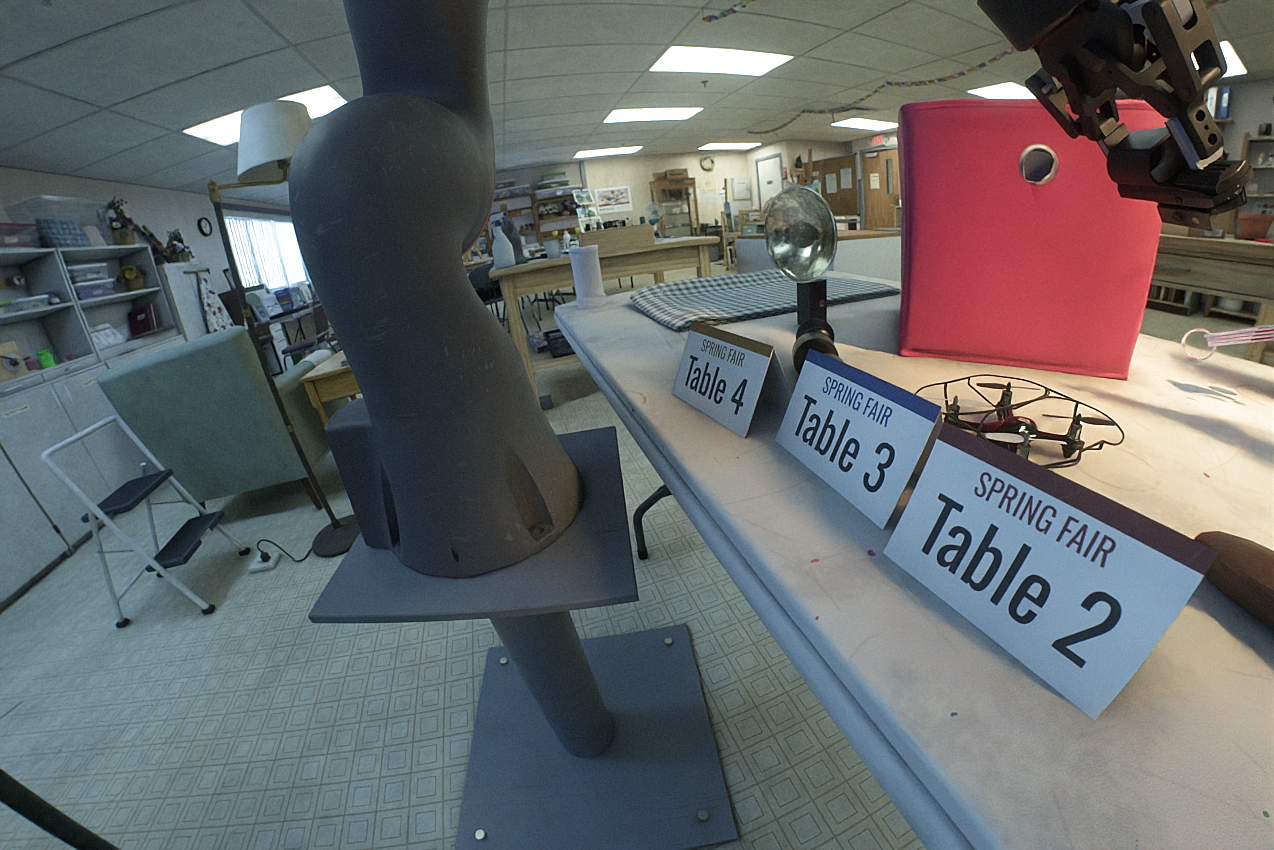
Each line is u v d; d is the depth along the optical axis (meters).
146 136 1.673
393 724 0.736
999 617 0.135
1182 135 0.130
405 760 0.660
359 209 0.251
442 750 0.687
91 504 0.774
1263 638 0.083
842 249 1.834
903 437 0.211
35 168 1.334
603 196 7.710
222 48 1.294
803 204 0.537
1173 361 0.324
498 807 0.574
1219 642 0.091
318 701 0.771
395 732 0.718
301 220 0.252
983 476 0.155
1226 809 0.052
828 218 0.508
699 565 1.152
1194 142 0.127
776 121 5.425
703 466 0.300
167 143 1.878
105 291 1.784
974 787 0.088
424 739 0.708
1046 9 0.142
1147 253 0.257
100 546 0.827
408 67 0.295
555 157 6.625
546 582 0.360
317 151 0.236
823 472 0.265
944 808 0.092
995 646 0.131
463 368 0.346
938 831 0.090
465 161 0.310
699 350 0.398
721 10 2.117
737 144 7.285
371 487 0.400
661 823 0.540
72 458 1.381
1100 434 0.240
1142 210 0.246
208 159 2.410
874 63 2.967
